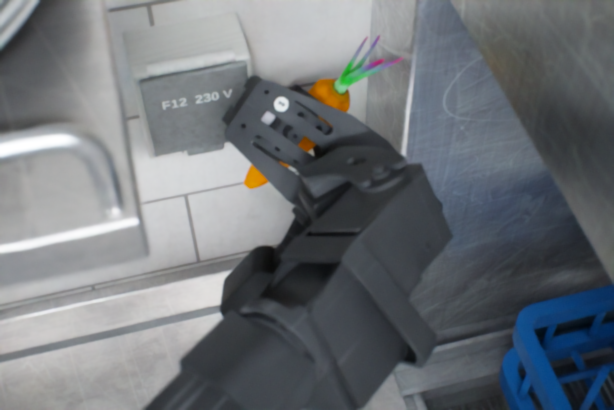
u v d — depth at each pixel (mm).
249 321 364
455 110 627
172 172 731
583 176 373
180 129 606
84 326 843
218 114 604
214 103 595
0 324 804
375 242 389
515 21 409
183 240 806
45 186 281
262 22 633
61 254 274
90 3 341
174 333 863
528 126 419
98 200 270
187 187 750
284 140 512
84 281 814
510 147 679
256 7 621
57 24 333
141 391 822
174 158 718
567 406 703
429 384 826
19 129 297
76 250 274
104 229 271
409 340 389
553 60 378
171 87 574
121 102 308
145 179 728
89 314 830
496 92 624
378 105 684
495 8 429
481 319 893
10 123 299
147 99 576
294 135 533
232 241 827
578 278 880
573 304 765
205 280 837
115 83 312
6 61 319
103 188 262
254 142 522
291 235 504
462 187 703
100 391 823
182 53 588
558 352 828
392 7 592
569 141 379
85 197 278
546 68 387
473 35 465
